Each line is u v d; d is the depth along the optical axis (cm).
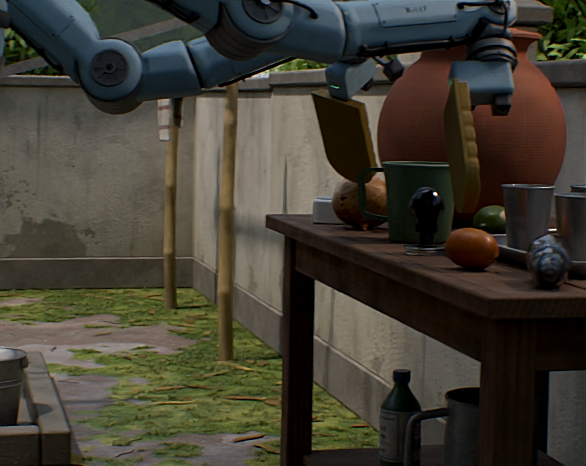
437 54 241.7
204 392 467.9
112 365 518.3
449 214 214.8
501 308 156.3
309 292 259.5
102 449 394.3
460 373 353.3
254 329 586.7
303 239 236.6
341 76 216.5
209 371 510.3
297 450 261.9
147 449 395.2
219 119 663.1
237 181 622.6
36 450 371.2
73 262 718.4
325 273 237.5
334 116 222.8
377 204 232.2
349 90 218.7
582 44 615.6
